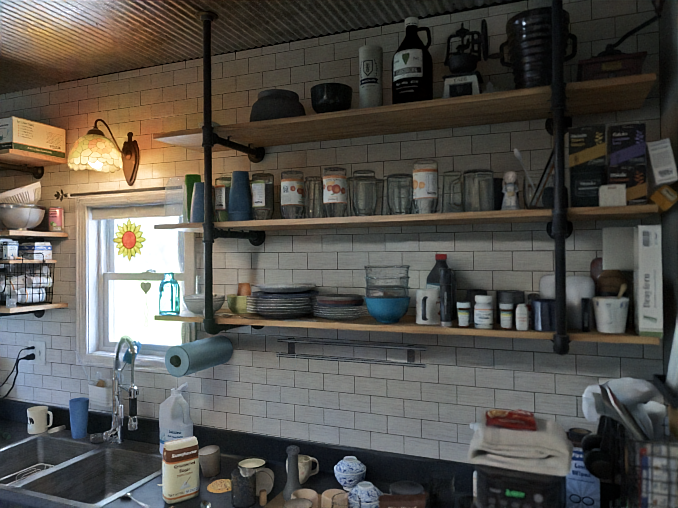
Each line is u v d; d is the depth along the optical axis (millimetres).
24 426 2558
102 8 1786
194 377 2248
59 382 2551
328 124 1764
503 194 1624
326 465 1986
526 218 1536
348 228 1980
